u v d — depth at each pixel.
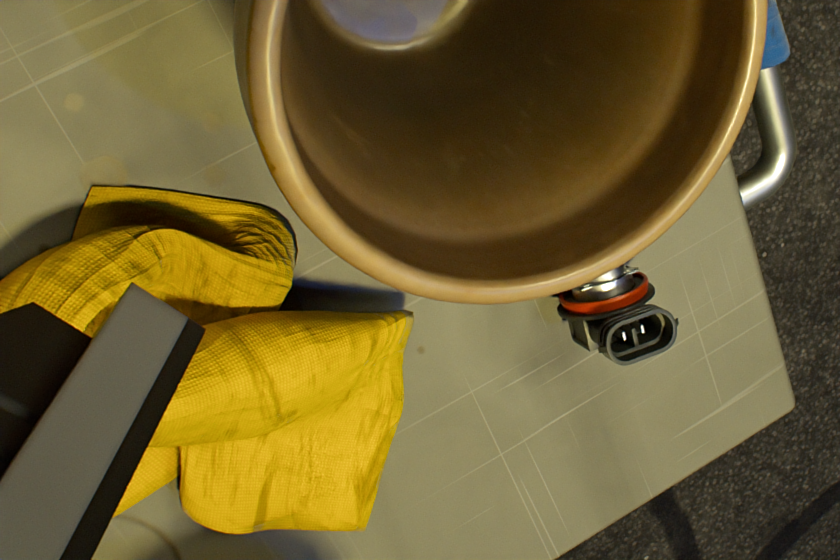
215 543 0.365
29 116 0.290
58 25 0.285
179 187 0.315
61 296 0.279
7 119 0.288
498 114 0.301
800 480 1.871
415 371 0.373
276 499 0.363
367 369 0.345
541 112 0.296
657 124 0.277
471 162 0.286
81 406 0.074
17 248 0.302
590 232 0.268
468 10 0.324
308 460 0.365
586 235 0.267
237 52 0.222
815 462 1.870
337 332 0.326
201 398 0.293
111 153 0.303
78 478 0.069
